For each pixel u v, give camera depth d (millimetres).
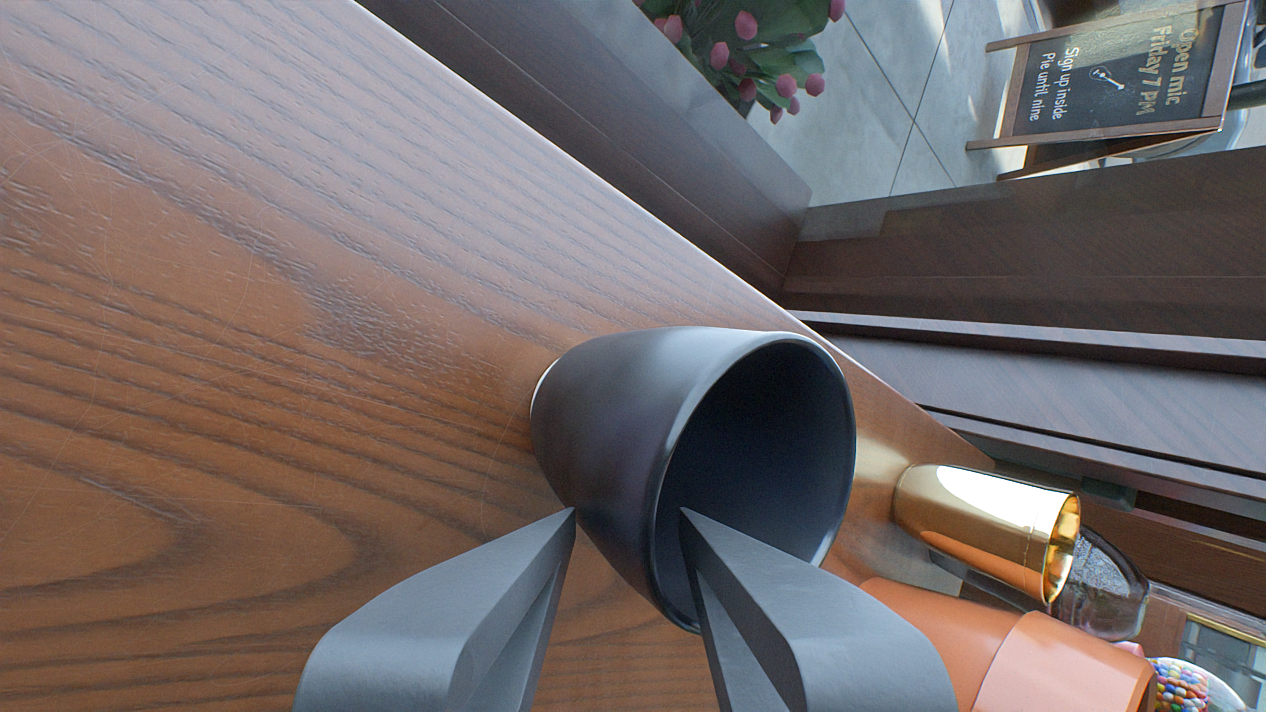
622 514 111
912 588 366
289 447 149
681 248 230
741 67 831
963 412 535
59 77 114
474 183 171
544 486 203
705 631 110
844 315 644
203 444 137
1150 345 413
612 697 241
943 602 340
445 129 163
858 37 1849
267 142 137
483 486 188
